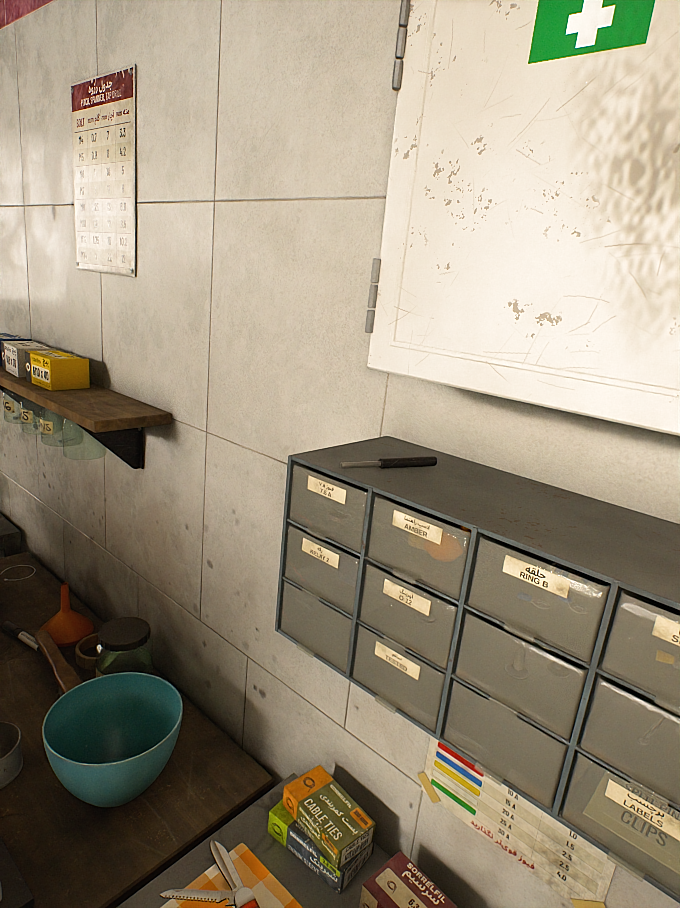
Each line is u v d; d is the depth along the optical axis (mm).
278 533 799
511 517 435
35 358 1016
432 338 437
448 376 433
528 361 389
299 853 706
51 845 735
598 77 336
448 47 395
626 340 347
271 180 708
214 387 849
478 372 416
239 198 752
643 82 322
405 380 618
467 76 389
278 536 800
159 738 869
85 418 855
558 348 375
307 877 688
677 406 334
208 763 882
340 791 734
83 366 1029
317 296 686
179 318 882
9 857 669
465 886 667
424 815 694
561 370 375
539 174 367
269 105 692
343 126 624
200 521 927
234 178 752
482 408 562
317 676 789
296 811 717
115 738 877
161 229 880
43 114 1080
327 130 639
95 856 727
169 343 911
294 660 817
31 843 734
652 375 340
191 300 855
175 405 925
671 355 332
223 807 812
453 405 583
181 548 978
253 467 815
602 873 548
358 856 689
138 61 855
